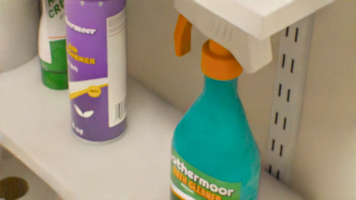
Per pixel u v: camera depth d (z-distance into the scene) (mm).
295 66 782
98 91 853
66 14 819
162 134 908
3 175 1153
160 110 937
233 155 742
